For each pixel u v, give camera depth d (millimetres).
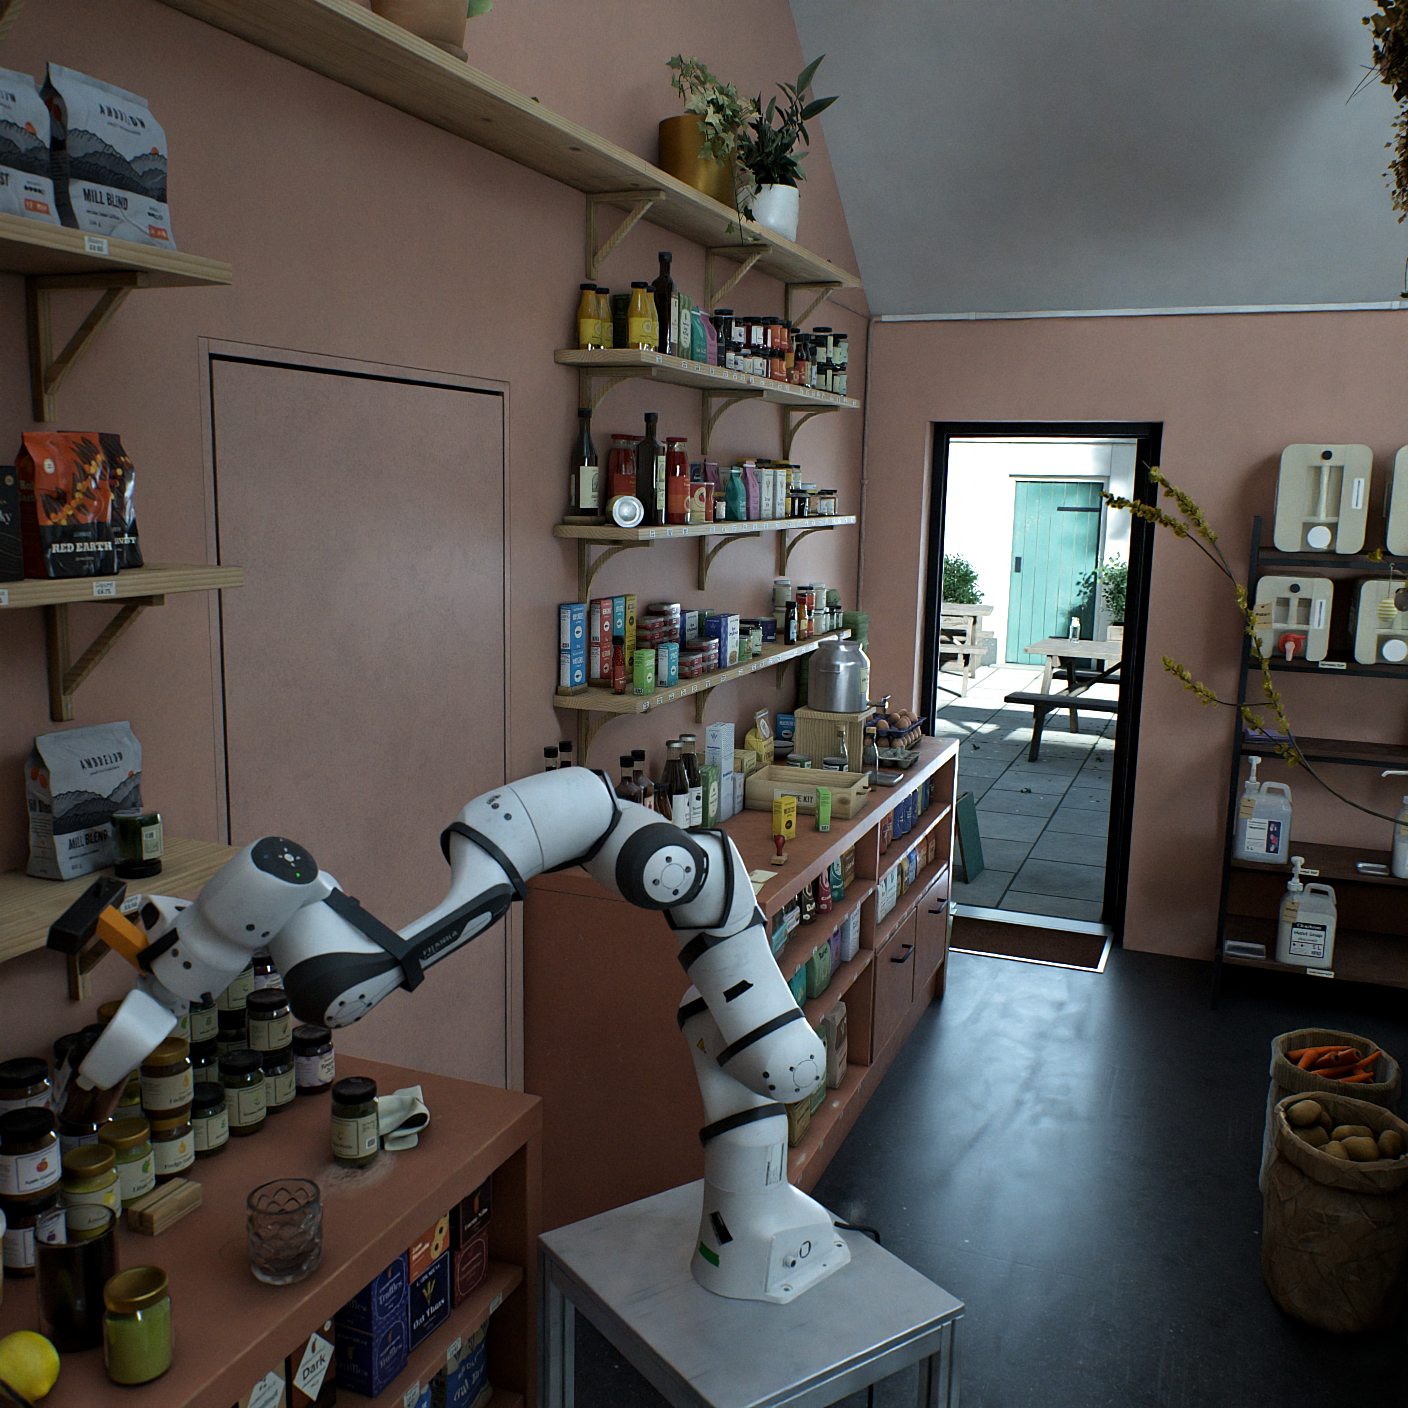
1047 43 4205
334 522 2369
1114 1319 3030
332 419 2340
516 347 2896
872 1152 3764
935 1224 3404
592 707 3145
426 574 2649
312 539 2317
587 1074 3129
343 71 2212
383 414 2476
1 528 1509
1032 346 5263
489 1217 1928
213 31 2006
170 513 2005
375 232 2408
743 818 3610
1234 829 5247
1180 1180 3647
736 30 3902
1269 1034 4641
